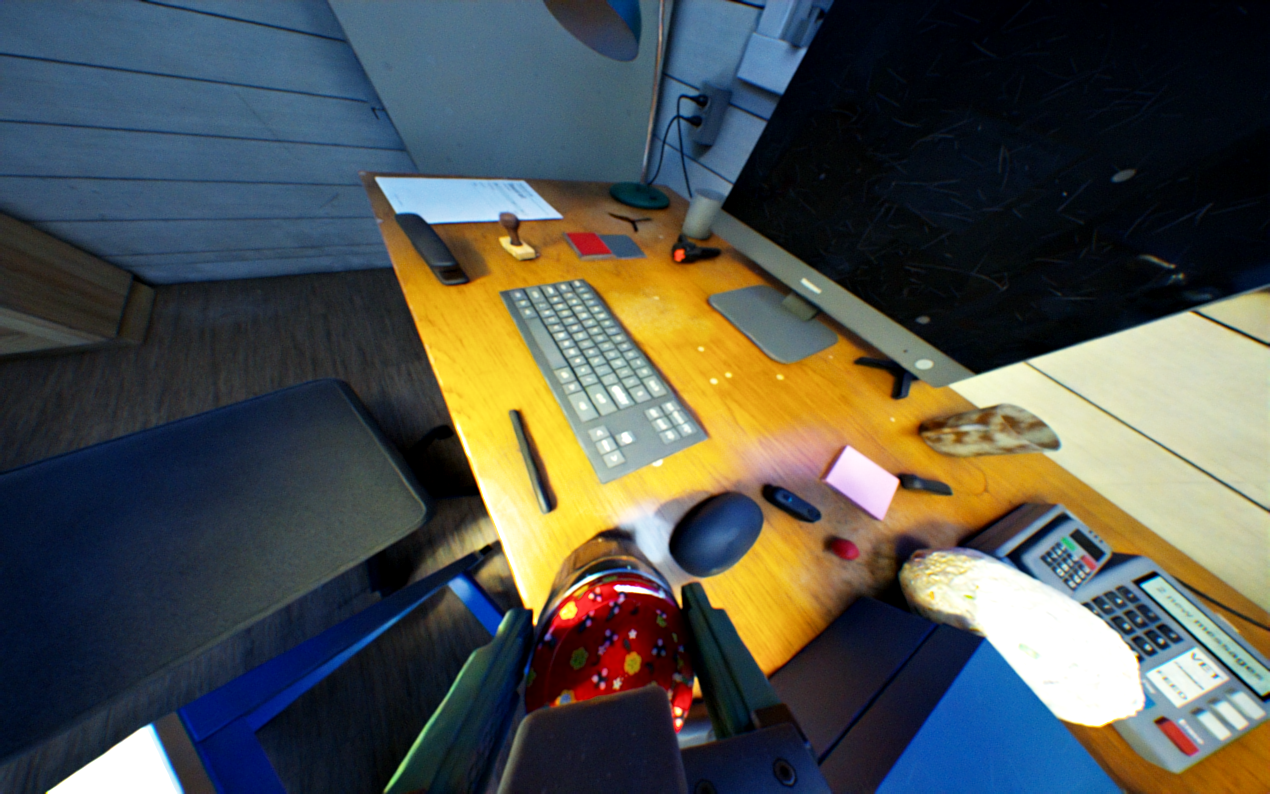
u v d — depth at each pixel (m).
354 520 0.414
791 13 0.453
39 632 0.301
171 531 0.366
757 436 0.330
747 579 0.238
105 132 0.716
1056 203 0.225
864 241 0.332
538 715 0.054
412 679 0.597
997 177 0.241
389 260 1.290
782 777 0.055
